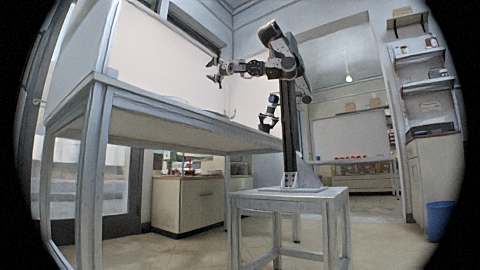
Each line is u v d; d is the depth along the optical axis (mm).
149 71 1417
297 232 1487
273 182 2605
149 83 1408
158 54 1500
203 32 2976
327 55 4937
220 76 936
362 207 2766
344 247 863
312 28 2625
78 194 413
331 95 6754
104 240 1461
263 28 851
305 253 958
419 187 1387
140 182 1787
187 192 1689
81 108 497
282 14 2939
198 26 2841
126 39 1281
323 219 580
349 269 796
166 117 617
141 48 1377
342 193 738
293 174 841
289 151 875
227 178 1939
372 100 5825
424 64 1811
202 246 1451
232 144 1511
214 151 1826
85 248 380
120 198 1635
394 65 1948
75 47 631
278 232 1055
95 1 607
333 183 4440
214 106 2000
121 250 1288
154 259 1181
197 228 1723
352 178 4229
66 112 613
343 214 893
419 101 1812
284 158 883
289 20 2852
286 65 748
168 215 1677
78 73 517
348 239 860
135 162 1774
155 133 1067
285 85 938
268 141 1247
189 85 1744
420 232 1376
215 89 2049
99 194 428
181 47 1714
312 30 2665
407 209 1735
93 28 519
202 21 2822
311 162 4054
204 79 1923
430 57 1777
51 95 788
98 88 454
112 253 1218
